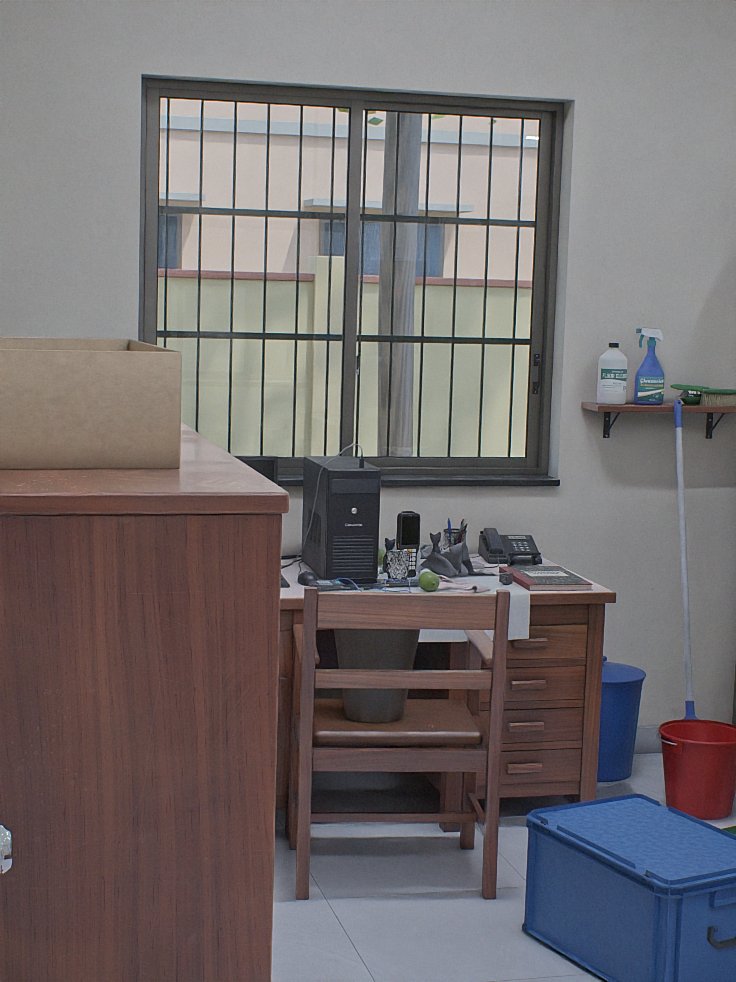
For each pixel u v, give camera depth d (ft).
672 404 19.300
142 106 17.947
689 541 19.841
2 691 4.523
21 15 17.209
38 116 17.381
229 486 4.713
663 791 18.532
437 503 19.006
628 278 19.218
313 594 14.502
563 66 18.699
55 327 17.704
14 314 17.583
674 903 12.722
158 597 4.594
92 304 17.767
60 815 4.606
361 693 15.284
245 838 4.747
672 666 20.000
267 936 4.801
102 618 4.564
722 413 19.338
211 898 4.745
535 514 19.316
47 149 17.446
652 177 19.130
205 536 4.604
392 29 18.172
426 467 19.360
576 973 13.529
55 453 4.987
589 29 18.717
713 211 19.368
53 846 4.613
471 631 16.033
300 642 15.316
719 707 20.227
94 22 17.396
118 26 17.460
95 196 17.629
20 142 17.371
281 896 15.025
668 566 19.816
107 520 4.532
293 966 13.499
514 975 13.453
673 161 19.167
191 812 4.697
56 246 17.597
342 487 16.851
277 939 14.042
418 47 18.268
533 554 18.143
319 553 17.219
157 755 4.652
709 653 20.099
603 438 19.400
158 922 4.716
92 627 4.560
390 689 15.265
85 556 4.530
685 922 12.803
